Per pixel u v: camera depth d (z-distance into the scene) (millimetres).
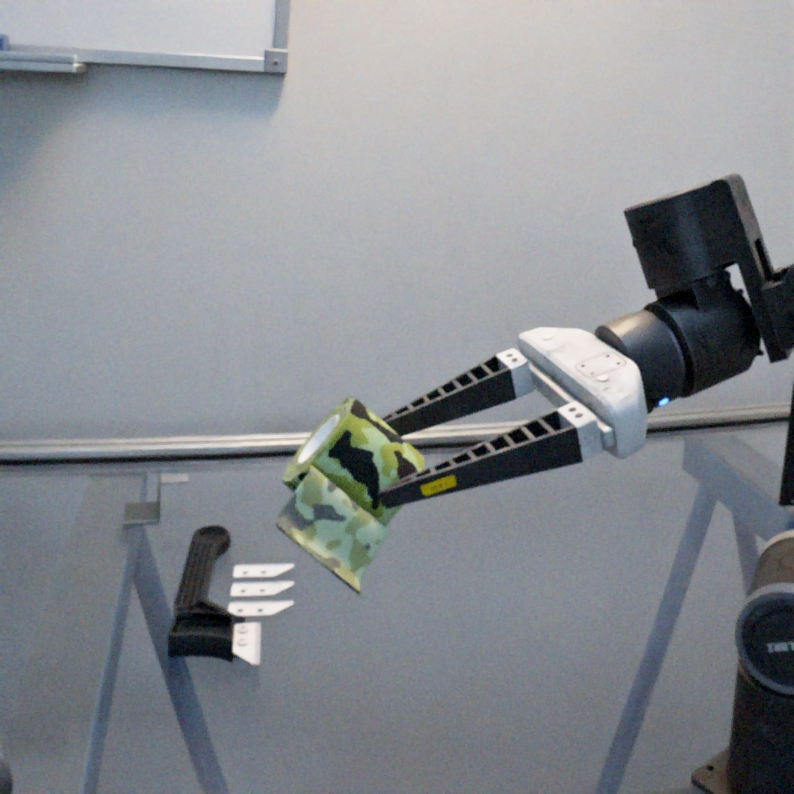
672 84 1306
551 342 530
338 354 1167
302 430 1153
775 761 488
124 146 1085
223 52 1108
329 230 1162
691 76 1316
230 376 1126
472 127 1217
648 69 1295
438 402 506
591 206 1271
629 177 1288
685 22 1312
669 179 1307
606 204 1278
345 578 395
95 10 1062
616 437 450
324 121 1158
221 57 1104
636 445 454
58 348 1063
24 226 1051
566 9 1256
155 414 1098
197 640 615
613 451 457
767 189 1357
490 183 1226
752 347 521
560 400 494
